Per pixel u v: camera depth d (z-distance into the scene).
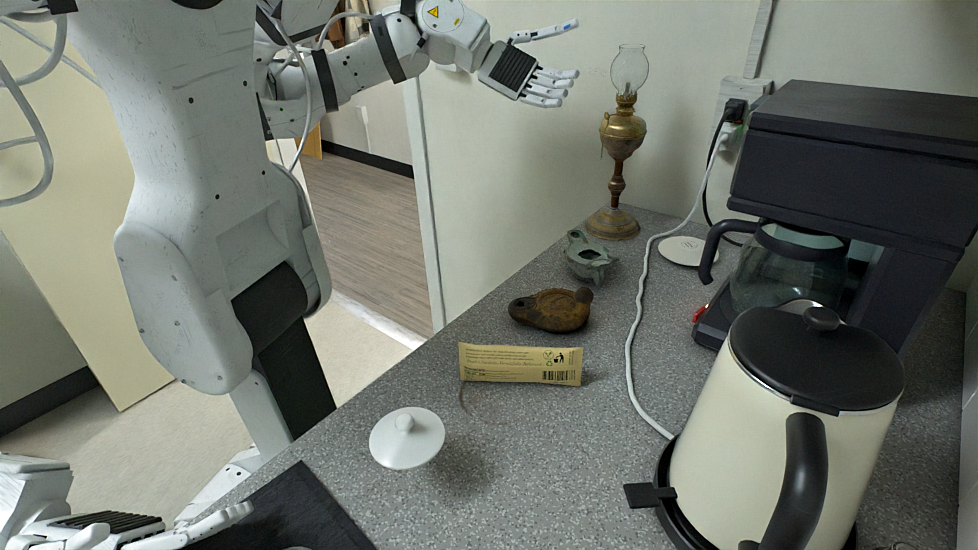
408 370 0.698
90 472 1.658
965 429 0.562
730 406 0.401
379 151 3.741
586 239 0.898
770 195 0.555
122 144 1.608
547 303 0.762
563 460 0.567
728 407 0.403
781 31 0.804
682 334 0.737
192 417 1.837
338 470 0.569
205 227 0.566
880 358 0.372
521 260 1.418
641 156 1.050
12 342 1.740
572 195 1.206
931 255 0.488
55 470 0.495
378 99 3.483
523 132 1.212
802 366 0.368
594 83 1.042
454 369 0.696
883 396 0.346
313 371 0.814
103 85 0.513
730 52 0.862
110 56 0.470
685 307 0.790
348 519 0.515
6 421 1.796
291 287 0.730
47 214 1.509
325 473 0.566
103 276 1.679
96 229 1.622
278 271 0.719
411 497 0.537
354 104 3.674
